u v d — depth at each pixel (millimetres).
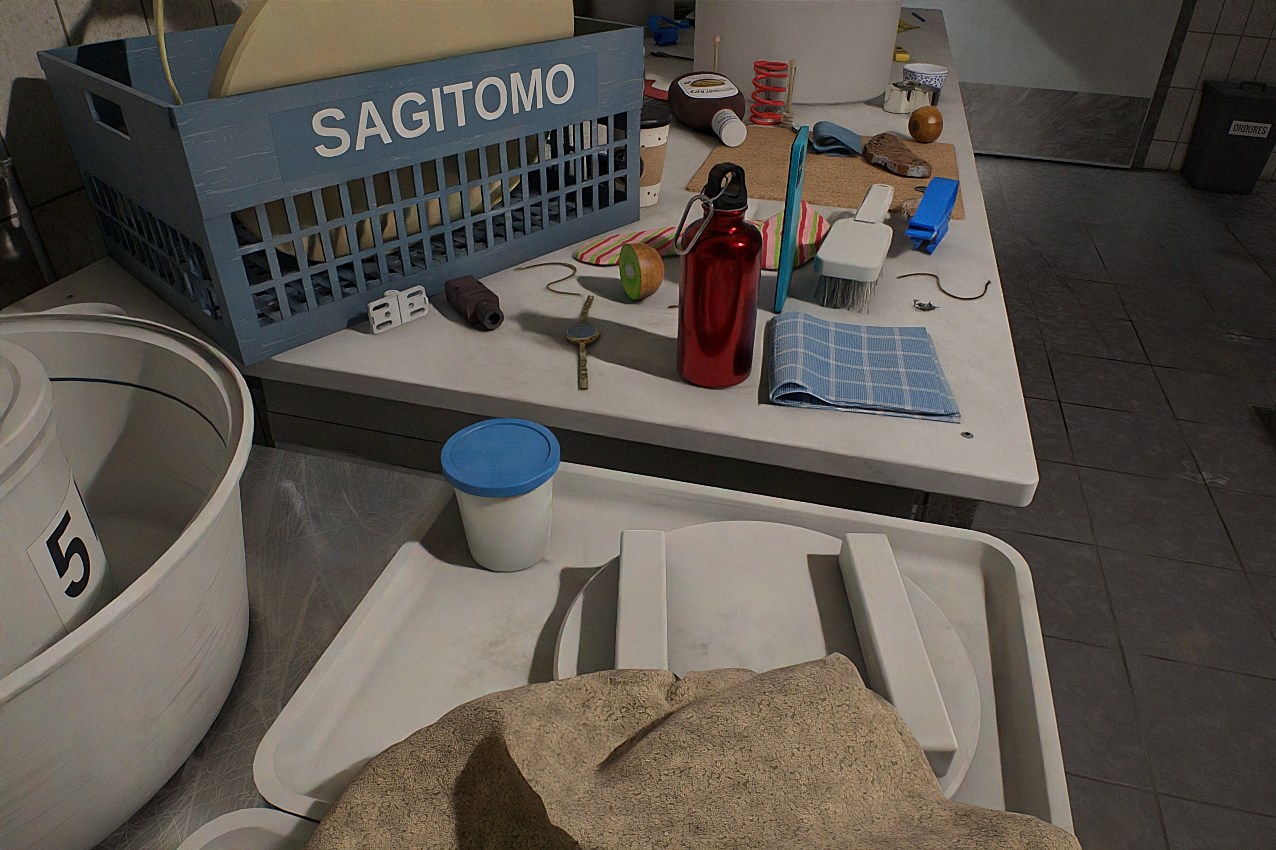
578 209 932
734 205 615
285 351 738
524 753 352
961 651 472
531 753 354
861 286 810
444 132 762
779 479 671
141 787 414
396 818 362
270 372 738
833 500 666
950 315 806
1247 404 2223
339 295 756
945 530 557
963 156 1257
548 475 514
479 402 689
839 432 638
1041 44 3798
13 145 846
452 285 796
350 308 769
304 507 637
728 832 322
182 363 529
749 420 651
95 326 557
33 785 349
